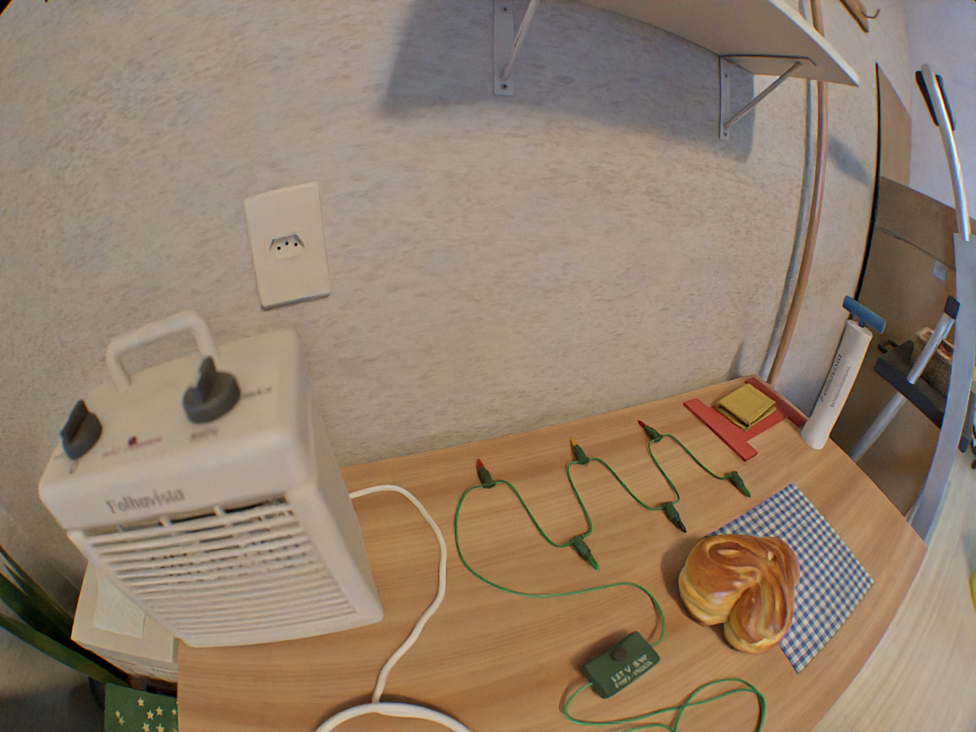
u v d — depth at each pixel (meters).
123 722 0.186
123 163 0.210
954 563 0.588
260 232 0.319
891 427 0.653
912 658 0.410
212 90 0.219
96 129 0.165
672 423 0.548
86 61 0.103
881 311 0.653
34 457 0.289
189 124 0.229
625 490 0.445
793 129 0.417
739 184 0.457
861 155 0.486
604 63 0.321
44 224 0.177
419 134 0.326
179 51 0.171
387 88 0.289
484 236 0.408
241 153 0.273
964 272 0.195
